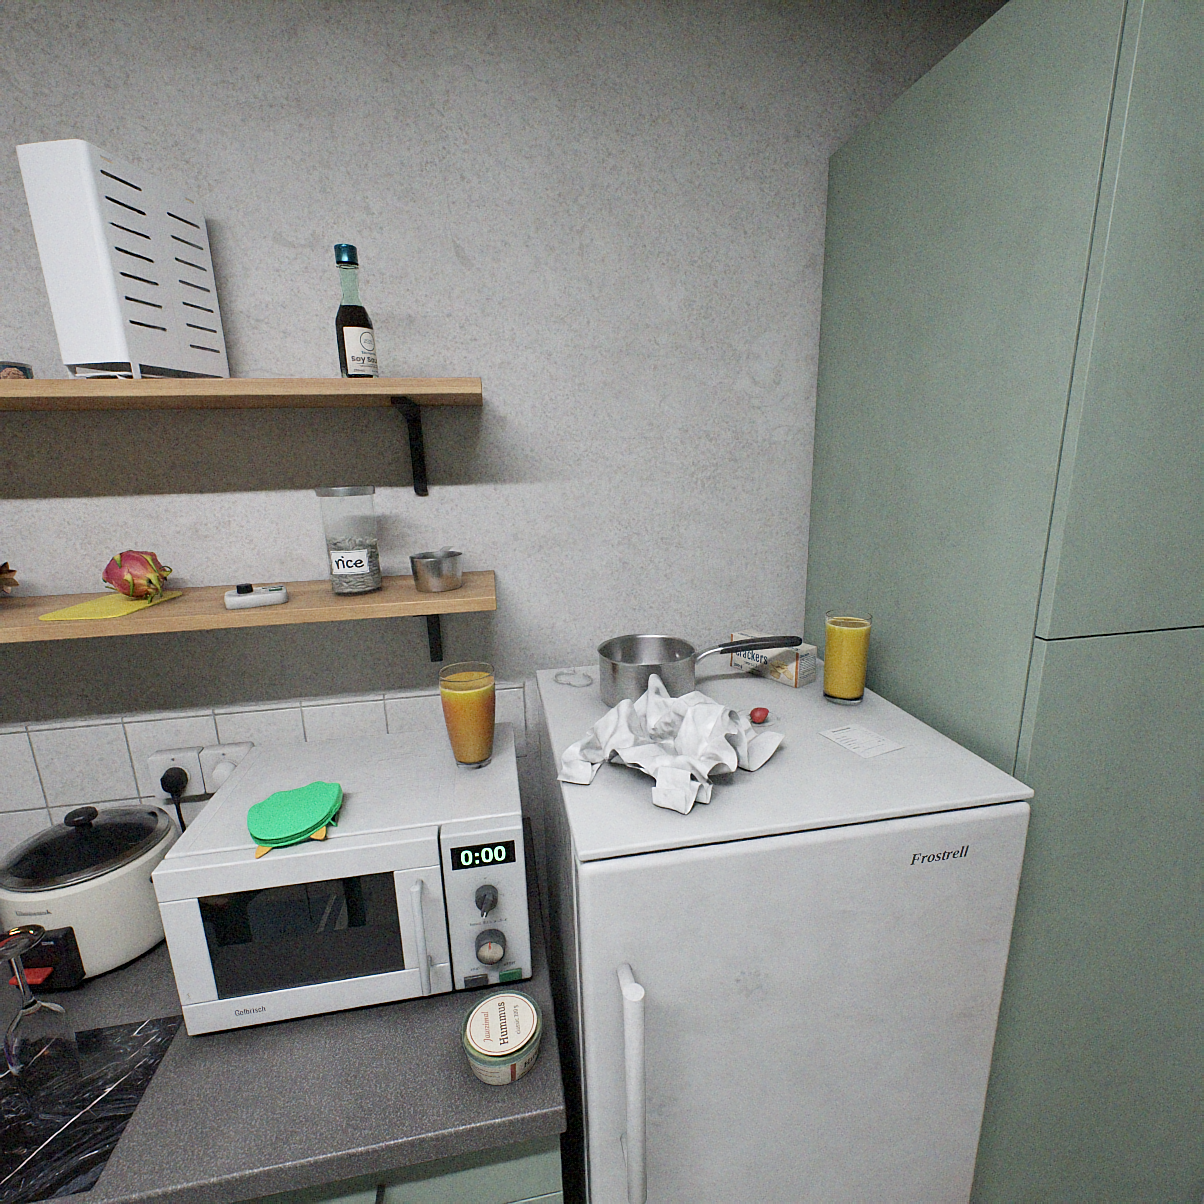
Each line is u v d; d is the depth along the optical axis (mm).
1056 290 703
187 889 767
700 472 1218
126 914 924
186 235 904
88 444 1019
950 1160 861
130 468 1037
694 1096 746
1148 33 603
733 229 1125
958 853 734
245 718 1157
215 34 927
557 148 1044
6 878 882
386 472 1112
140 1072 780
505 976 876
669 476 1208
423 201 1026
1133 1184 1039
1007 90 748
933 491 919
